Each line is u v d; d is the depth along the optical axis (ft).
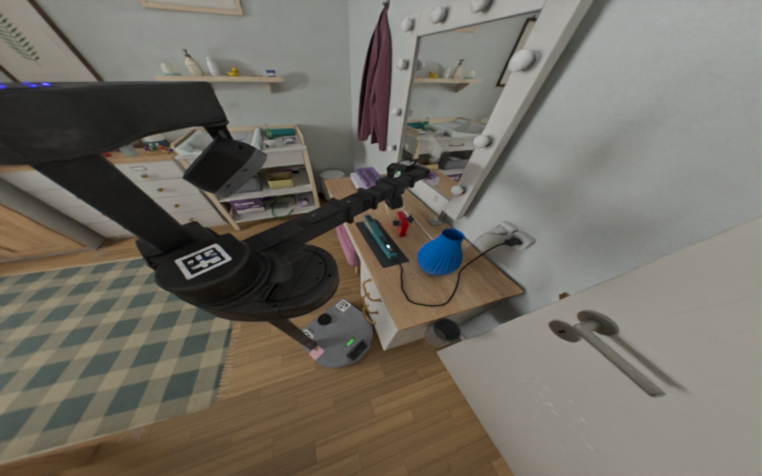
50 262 5.178
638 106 1.219
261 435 2.789
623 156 1.329
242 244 0.758
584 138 1.481
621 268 1.488
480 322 3.194
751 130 0.941
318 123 6.188
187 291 0.606
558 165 1.674
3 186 4.175
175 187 5.072
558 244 1.838
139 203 0.667
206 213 5.907
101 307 4.217
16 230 4.525
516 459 2.376
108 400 3.046
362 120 4.464
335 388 3.213
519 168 1.975
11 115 0.403
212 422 2.884
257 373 3.356
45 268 5.023
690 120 1.076
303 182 6.268
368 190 1.470
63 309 4.170
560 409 1.619
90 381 3.226
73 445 2.690
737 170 0.997
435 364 3.498
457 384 3.224
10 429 2.789
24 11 3.443
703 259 0.804
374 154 5.434
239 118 5.522
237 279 0.684
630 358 1.112
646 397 1.099
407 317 1.968
